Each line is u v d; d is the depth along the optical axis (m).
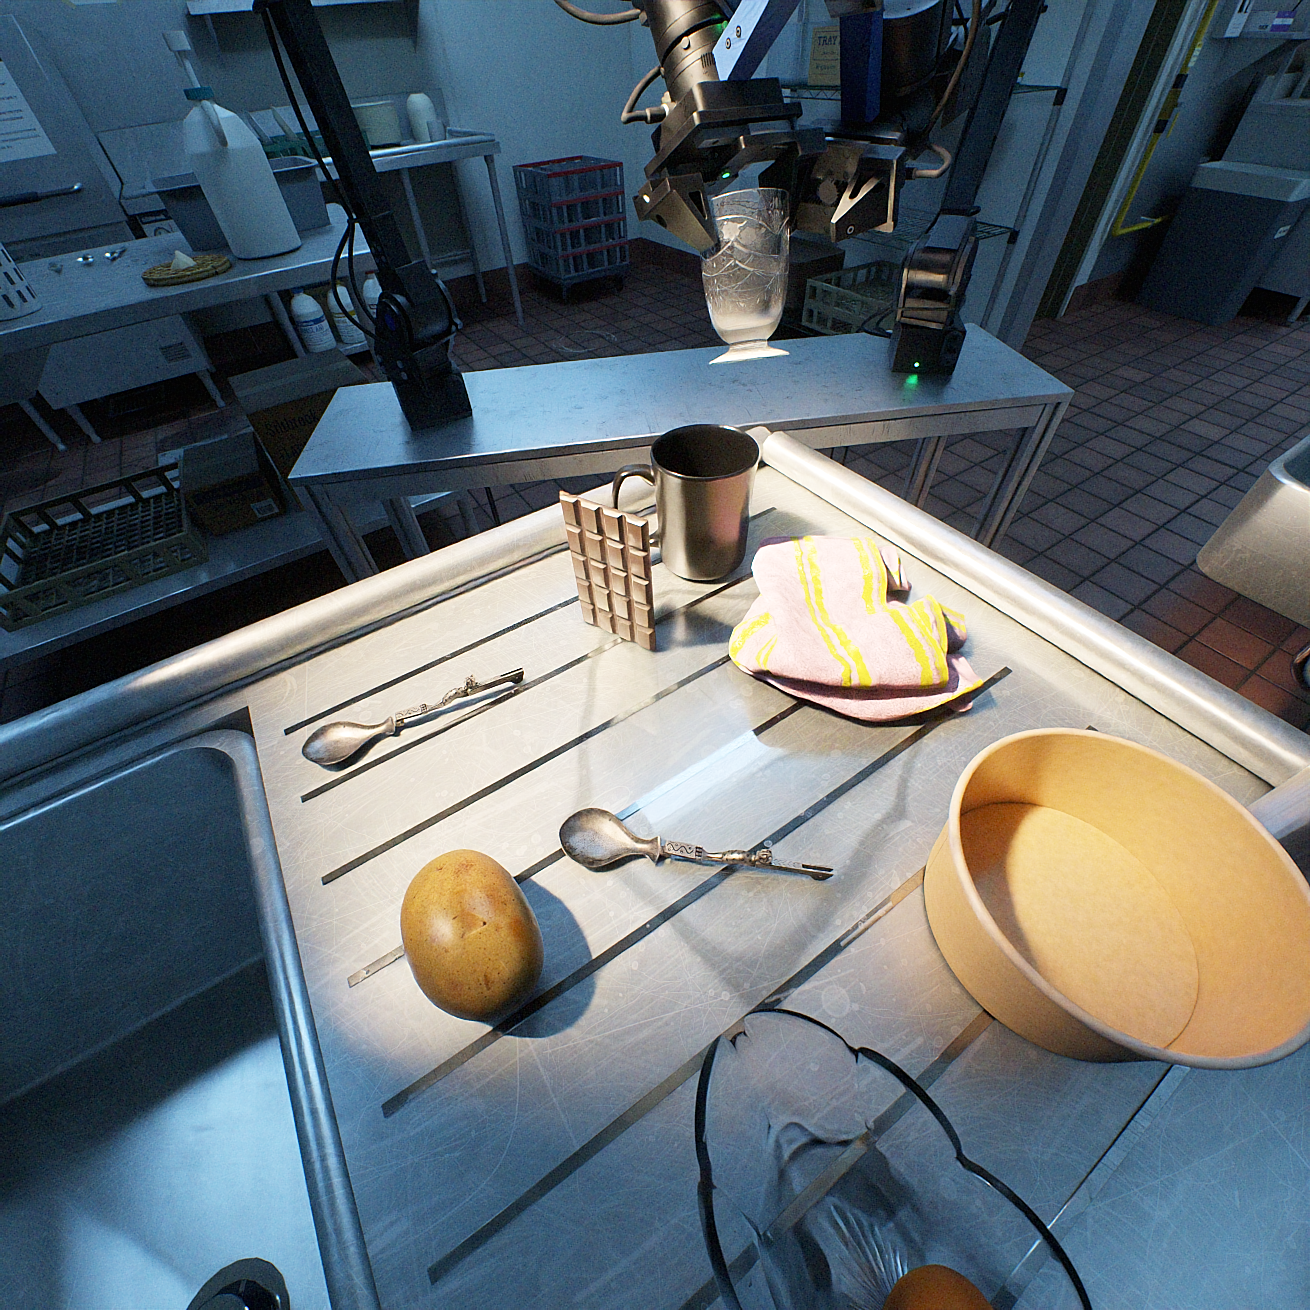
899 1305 0.191
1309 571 0.594
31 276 1.324
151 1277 0.428
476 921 0.260
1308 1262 0.211
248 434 1.785
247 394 1.601
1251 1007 0.233
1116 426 2.355
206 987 0.568
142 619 1.820
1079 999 0.268
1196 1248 0.216
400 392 0.813
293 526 1.688
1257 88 2.706
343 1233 0.232
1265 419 2.348
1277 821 0.272
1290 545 0.598
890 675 0.362
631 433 0.816
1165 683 0.368
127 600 1.495
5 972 0.427
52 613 1.459
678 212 0.408
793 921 0.309
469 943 0.254
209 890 0.494
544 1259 0.225
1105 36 1.773
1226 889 0.267
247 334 3.327
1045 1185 0.232
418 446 0.822
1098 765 0.301
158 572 1.539
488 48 3.129
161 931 0.492
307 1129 0.257
